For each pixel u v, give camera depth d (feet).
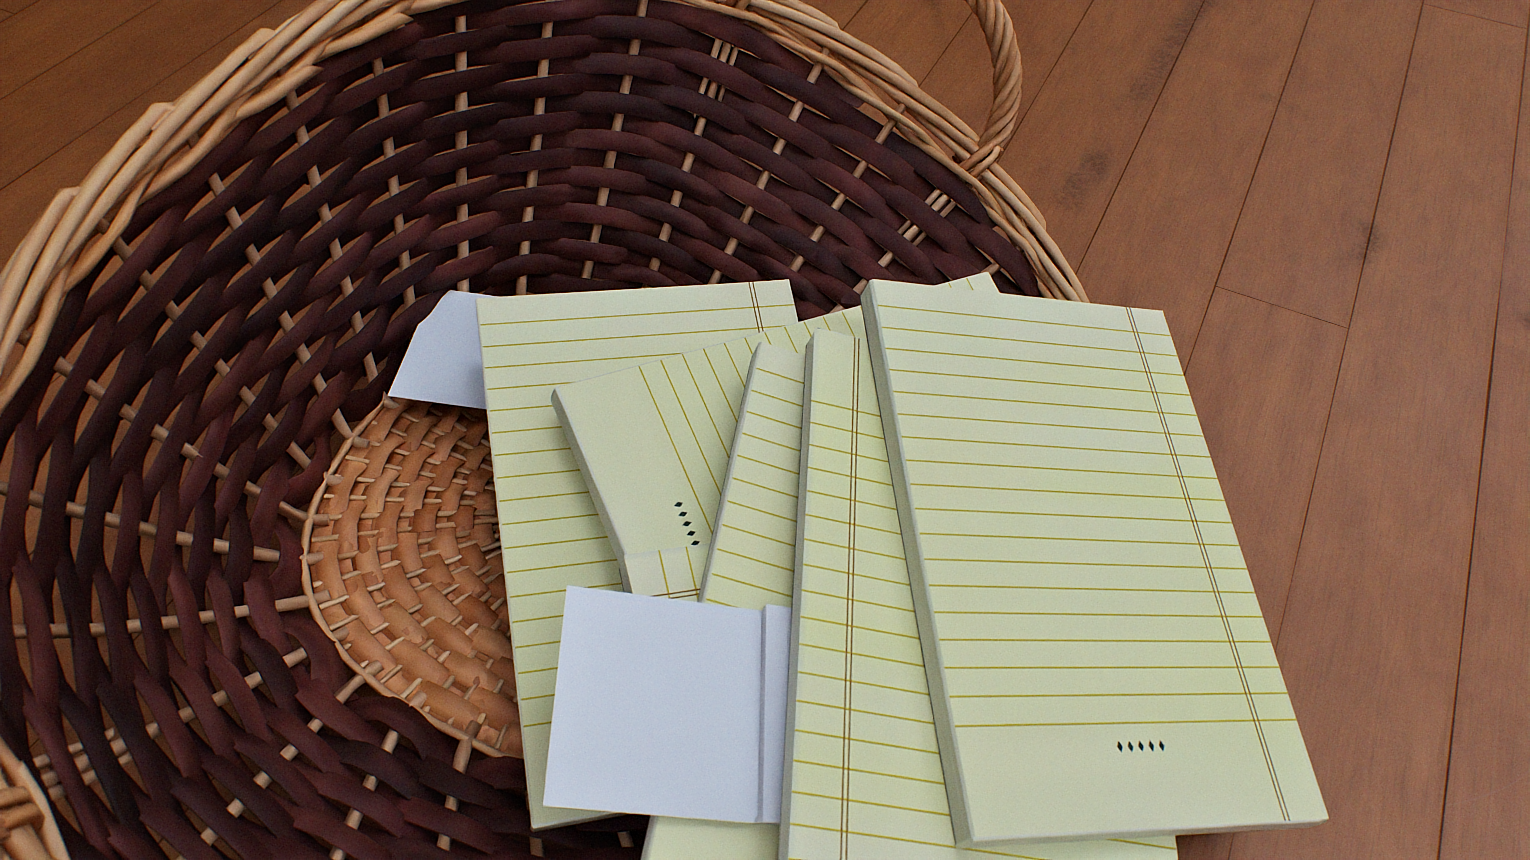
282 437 1.592
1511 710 1.645
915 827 1.232
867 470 1.443
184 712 1.307
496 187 1.831
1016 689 1.303
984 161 1.935
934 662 1.305
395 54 1.612
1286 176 2.432
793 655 1.316
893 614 1.353
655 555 1.417
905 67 2.657
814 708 1.264
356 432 1.736
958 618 1.326
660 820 1.240
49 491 1.218
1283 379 2.052
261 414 1.547
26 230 2.216
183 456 1.452
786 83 1.919
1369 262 2.262
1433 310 2.178
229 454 1.526
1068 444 1.508
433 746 1.489
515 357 1.612
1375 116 2.582
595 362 1.633
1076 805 1.254
